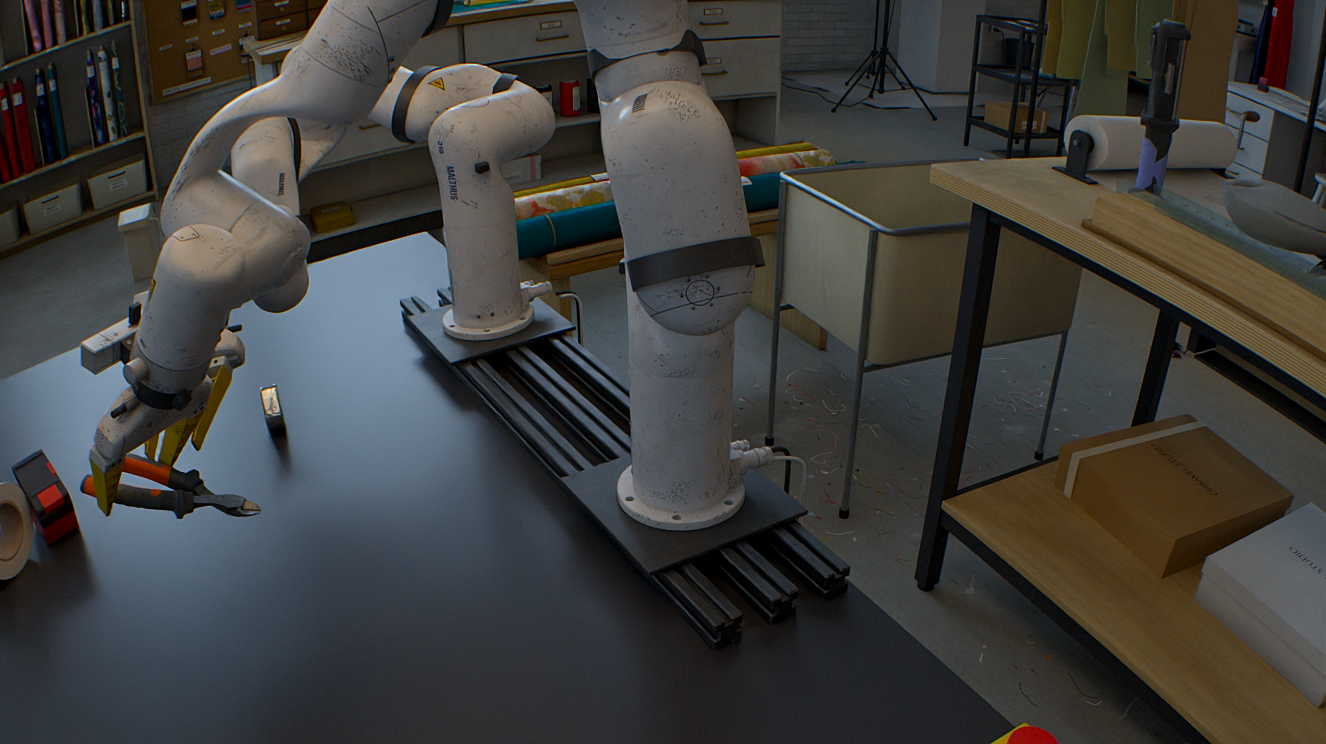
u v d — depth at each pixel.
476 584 0.938
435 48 3.183
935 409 2.673
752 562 0.927
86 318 3.292
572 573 0.953
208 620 0.891
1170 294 1.217
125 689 0.816
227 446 1.129
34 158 4.000
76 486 1.071
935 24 5.782
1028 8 7.040
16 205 4.102
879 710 0.830
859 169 2.149
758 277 3.034
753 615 0.914
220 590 0.924
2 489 0.896
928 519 1.986
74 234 4.241
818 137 4.904
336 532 0.997
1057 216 1.363
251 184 1.035
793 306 2.208
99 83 4.081
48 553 0.968
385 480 1.069
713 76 3.853
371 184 3.733
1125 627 1.662
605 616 0.909
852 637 0.895
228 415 1.188
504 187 1.146
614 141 0.654
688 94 0.650
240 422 1.173
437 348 1.234
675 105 0.639
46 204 4.105
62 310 3.392
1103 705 1.851
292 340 1.350
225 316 0.695
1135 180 1.594
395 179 3.778
